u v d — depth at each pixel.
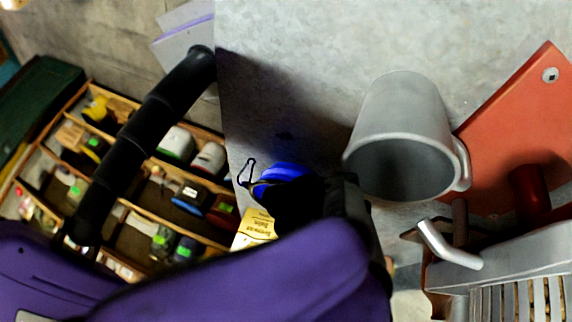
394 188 0.205
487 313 0.141
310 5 0.154
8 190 0.678
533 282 0.122
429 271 0.202
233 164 0.386
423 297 0.624
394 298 0.766
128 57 1.224
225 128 0.303
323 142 0.289
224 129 0.306
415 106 0.152
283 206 0.173
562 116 0.166
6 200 0.792
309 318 0.068
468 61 0.166
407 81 0.174
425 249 0.430
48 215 0.874
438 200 0.330
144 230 1.447
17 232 0.196
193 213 1.553
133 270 1.010
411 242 0.542
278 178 0.310
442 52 0.166
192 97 0.780
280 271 0.067
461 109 0.207
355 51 0.182
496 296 0.141
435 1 0.135
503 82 0.172
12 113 0.811
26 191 0.776
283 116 0.263
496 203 0.308
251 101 0.251
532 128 0.187
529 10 0.118
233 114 0.276
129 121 0.578
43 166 1.158
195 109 1.610
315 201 0.165
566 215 0.117
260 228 0.519
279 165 0.339
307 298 0.067
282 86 0.227
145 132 0.599
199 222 1.677
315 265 0.073
